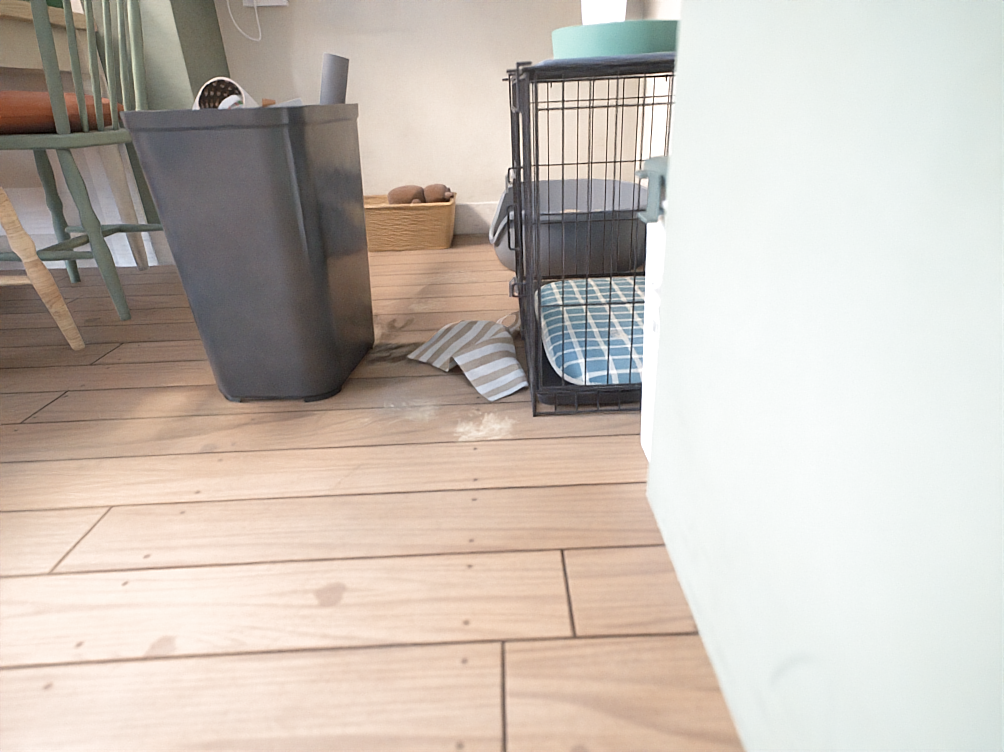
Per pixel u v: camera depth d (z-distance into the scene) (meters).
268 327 1.087
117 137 1.648
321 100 1.199
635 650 0.620
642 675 0.594
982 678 0.204
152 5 1.919
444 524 0.813
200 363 1.361
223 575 0.743
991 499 0.196
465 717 0.561
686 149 0.488
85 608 0.706
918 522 0.231
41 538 0.825
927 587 0.228
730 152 0.397
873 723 0.267
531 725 0.552
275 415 1.119
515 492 0.872
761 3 0.346
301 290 1.059
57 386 1.276
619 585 0.701
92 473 0.966
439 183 2.475
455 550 0.765
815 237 0.295
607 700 0.571
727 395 0.419
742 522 0.403
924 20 0.218
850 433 0.272
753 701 0.400
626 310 1.401
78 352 1.451
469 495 0.870
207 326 1.098
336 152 1.117
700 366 0.474
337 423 1.081
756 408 0.372
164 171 0.977
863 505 0.265
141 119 0.941
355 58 2.293
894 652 0.250
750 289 0.373
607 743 0.534
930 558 0.225
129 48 1.965
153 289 1.931
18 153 2.078
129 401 1.198
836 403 0.282
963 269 0.203
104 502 0.893
